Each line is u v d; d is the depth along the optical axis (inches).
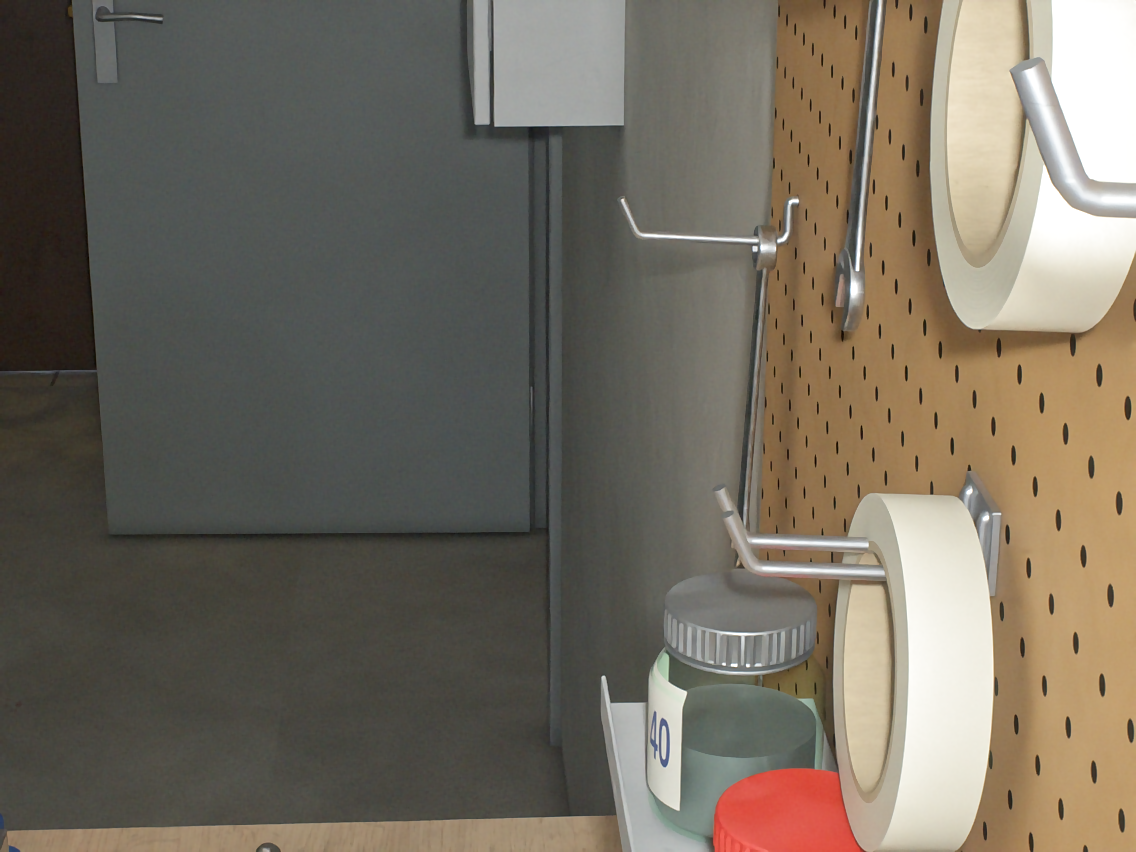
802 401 41.77
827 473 39.23
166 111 165.44
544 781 140.42
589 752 116.79
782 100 43.52
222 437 174.06
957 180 22.99
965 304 22.16
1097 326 23.08
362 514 176.47
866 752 29.06
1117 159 19.63
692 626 35.18
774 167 44.69
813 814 29.63
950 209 22.88
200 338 171.34
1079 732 23.98
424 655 157.23
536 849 65.61
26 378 213.20
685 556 69.93
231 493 175.63
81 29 163.27
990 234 22.52
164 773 141.20
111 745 144.64
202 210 168.00
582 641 120.97
